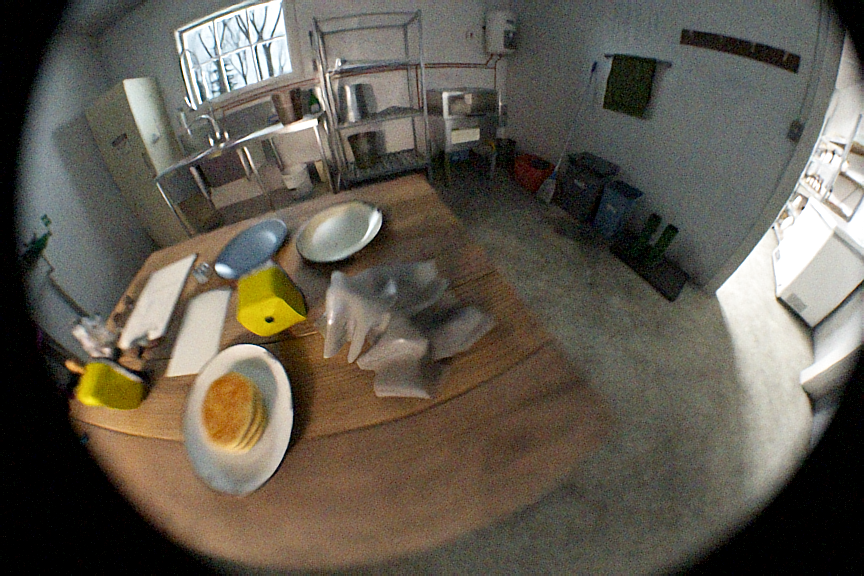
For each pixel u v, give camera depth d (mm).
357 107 1606
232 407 129
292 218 529
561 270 1250
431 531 74
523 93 2244
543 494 338
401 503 99
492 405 195
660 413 452
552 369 223
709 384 435
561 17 1398
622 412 524
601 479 325
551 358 236
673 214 1100
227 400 134
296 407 173
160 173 887
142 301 209
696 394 435
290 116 1322
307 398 186
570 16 1318
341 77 1693
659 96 978
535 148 2364
